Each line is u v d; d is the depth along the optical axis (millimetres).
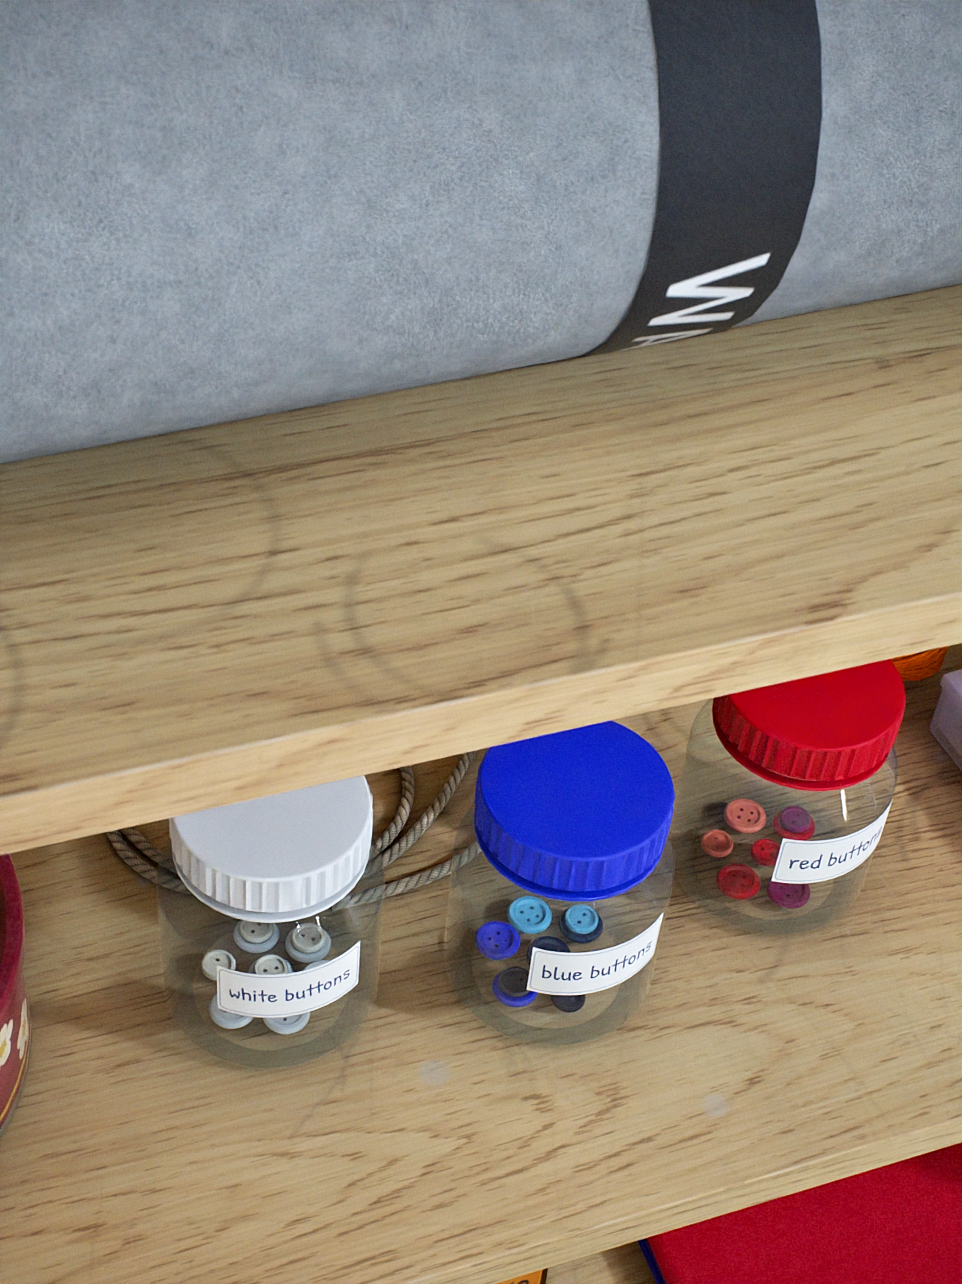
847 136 458
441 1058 683
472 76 420
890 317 555
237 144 406
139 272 410
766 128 448
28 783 415
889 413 524
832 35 447
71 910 715
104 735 426
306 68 408
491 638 455
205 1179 645
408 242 430
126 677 438
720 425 515
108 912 716
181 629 450
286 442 498
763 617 466
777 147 452
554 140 430
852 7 447
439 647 451
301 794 634
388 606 460
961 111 466
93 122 395
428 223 429
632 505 491
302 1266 626
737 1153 665
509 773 646
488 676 446
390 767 448
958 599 478
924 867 758
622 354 534
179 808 433
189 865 623
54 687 434
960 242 500
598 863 627
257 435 499
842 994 714
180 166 403
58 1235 627
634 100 434
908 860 760
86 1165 645
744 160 450
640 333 490
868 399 528
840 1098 683
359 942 645
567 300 462
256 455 494
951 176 477
